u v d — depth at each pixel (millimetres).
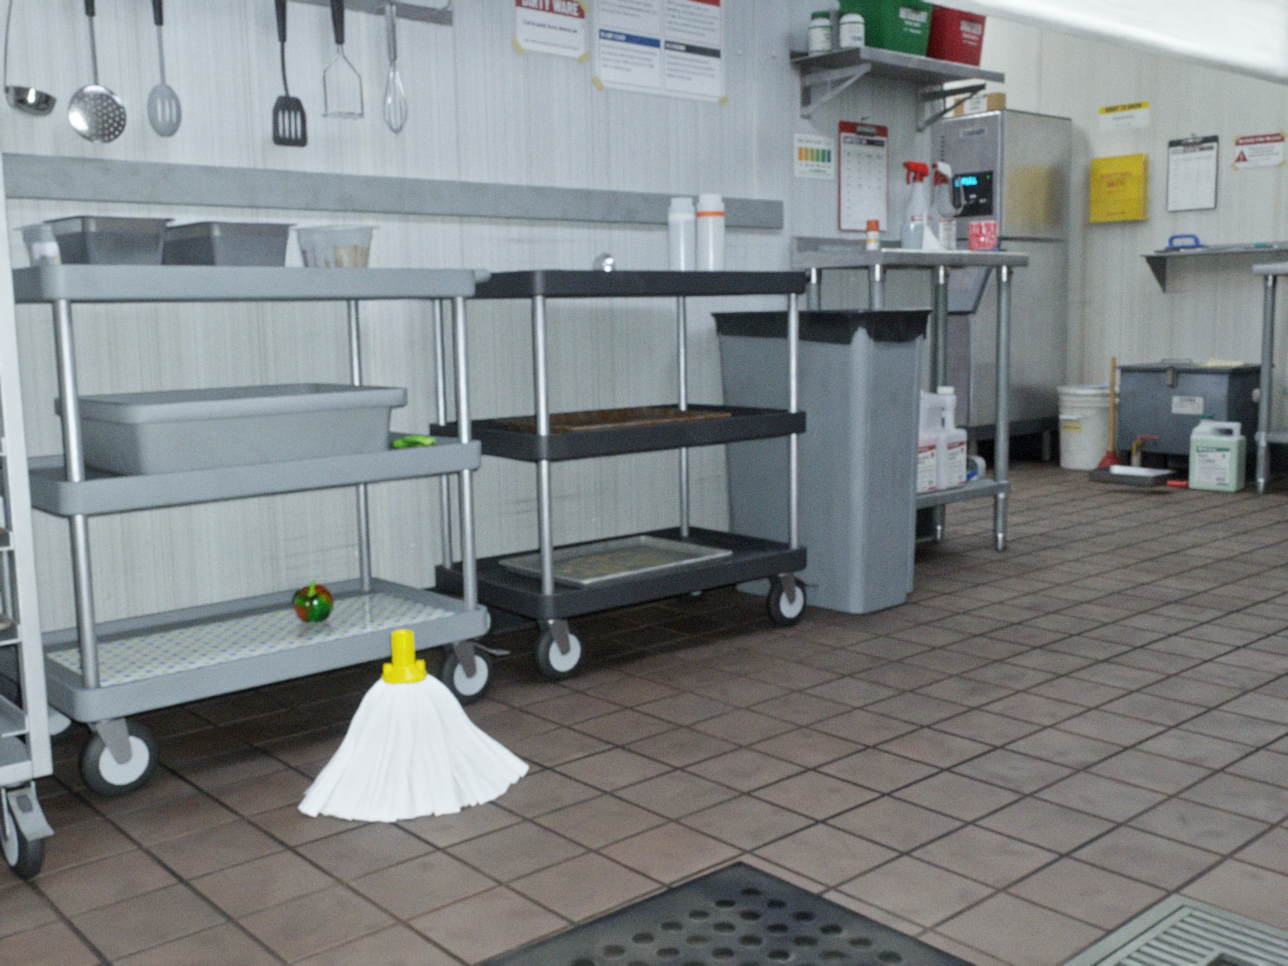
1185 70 5757
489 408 3056
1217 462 5167
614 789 2083
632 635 3068
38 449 2395
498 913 1659
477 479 3050
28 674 1753
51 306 2390
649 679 2702
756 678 2689
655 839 1882
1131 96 5957
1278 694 2514
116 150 2444
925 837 1873
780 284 2940
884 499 3221
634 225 3306
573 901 1689
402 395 2375
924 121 4031
